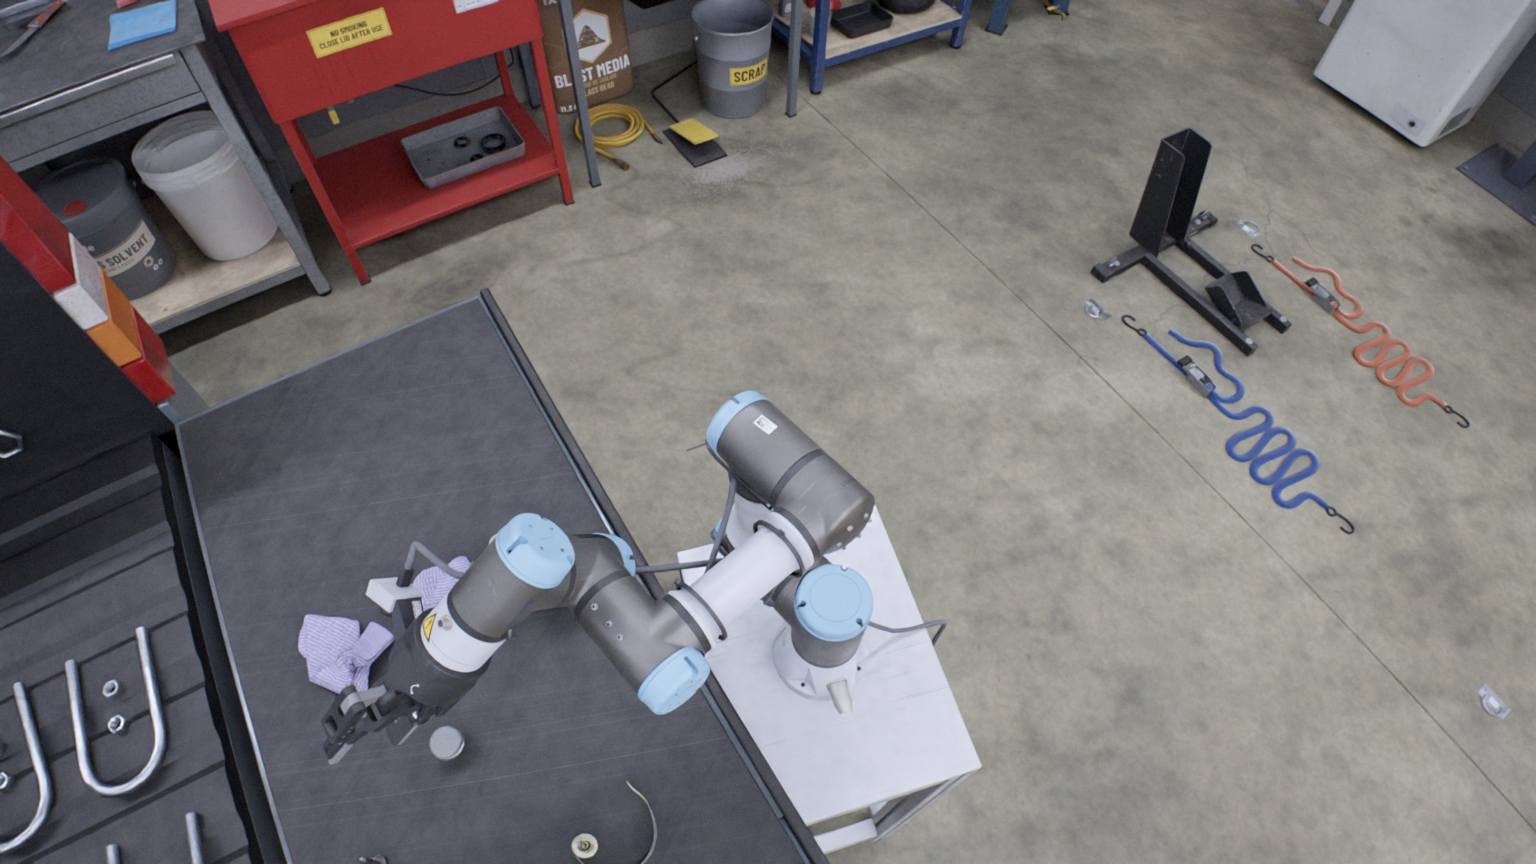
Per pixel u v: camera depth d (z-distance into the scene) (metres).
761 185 2.829
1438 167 3.076
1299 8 3.785
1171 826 1.679
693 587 0.696
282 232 2.260
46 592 0.991
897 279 2.585
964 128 3.056
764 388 2.327
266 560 1.025
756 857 0.847
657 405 2.285
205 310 2.291
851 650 0.959
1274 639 1.925
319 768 0.882
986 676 1.868
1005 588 1.995
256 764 0.960
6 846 0.796
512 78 2.986
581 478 1.118
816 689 1.022
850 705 0.998
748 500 0.826
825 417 2.275
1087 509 2.126
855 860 1.640
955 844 1.660
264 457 1.113
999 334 2.465
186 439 1.127
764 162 2.903
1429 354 2.479
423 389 1.187
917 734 1.026
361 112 2.757
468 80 2.895
